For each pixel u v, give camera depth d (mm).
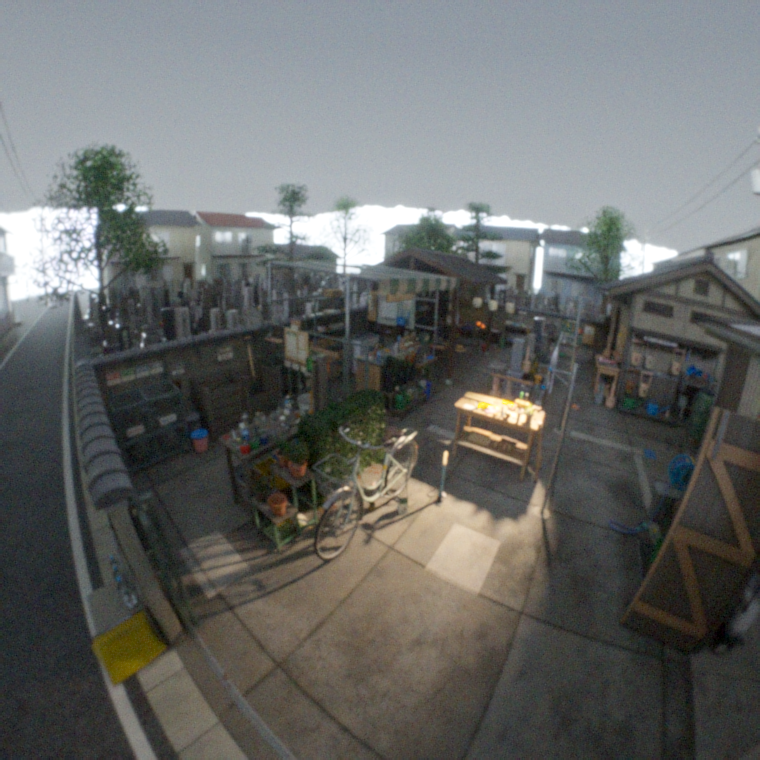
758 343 1288
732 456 1206
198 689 1345
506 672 1652
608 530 2869
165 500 3034
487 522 3218
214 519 2946
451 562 2712
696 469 1410
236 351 5284
